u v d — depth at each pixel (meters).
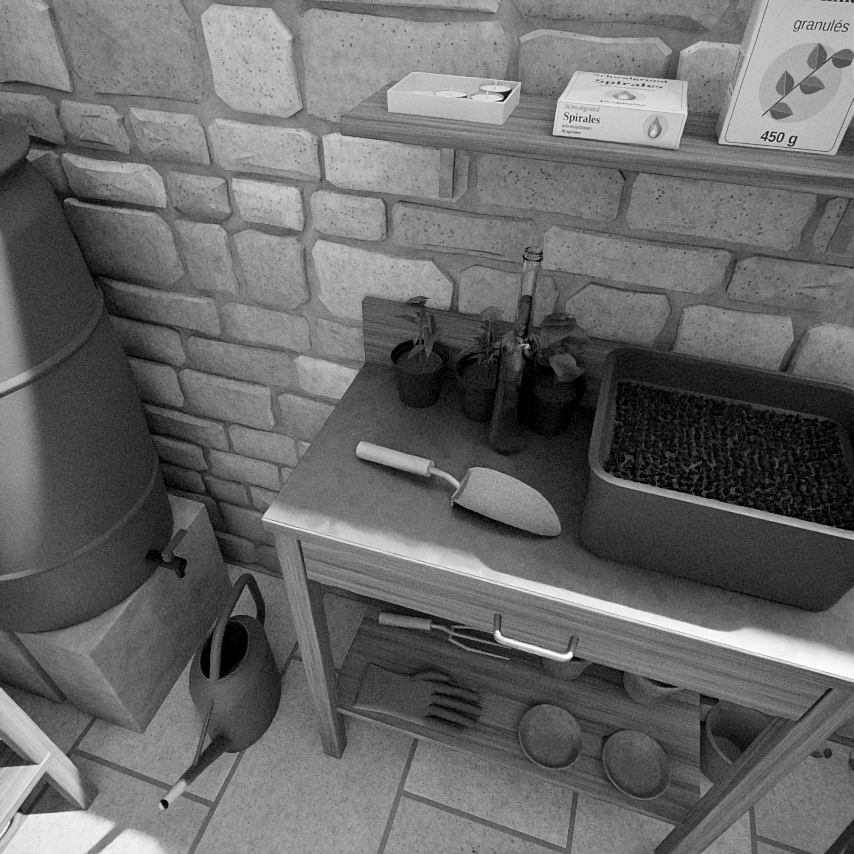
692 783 1.156
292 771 1.365
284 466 1.435
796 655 0.699
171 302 1.185
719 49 0.690
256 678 1.309
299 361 1.190
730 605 0.745
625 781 1.152
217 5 0.826
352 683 1.285
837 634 0.719
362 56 0.801
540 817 1.307
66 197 1.121
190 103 0.933
